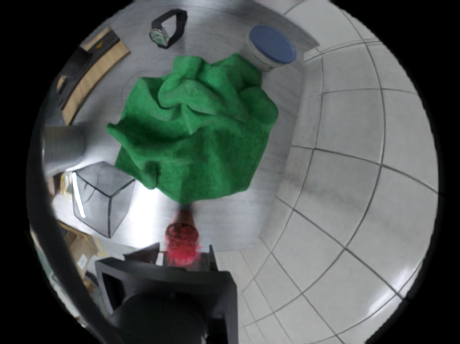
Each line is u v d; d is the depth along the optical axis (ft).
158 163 0.504
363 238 0.324
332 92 0.505
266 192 0.813
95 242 2.607
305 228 0.717
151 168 0.460
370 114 0.287
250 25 0.324
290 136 0.723
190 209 0.675
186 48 0.338
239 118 0.435
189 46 0.336
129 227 0.574
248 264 1.289
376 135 0.283
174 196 0.580
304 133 0.808
